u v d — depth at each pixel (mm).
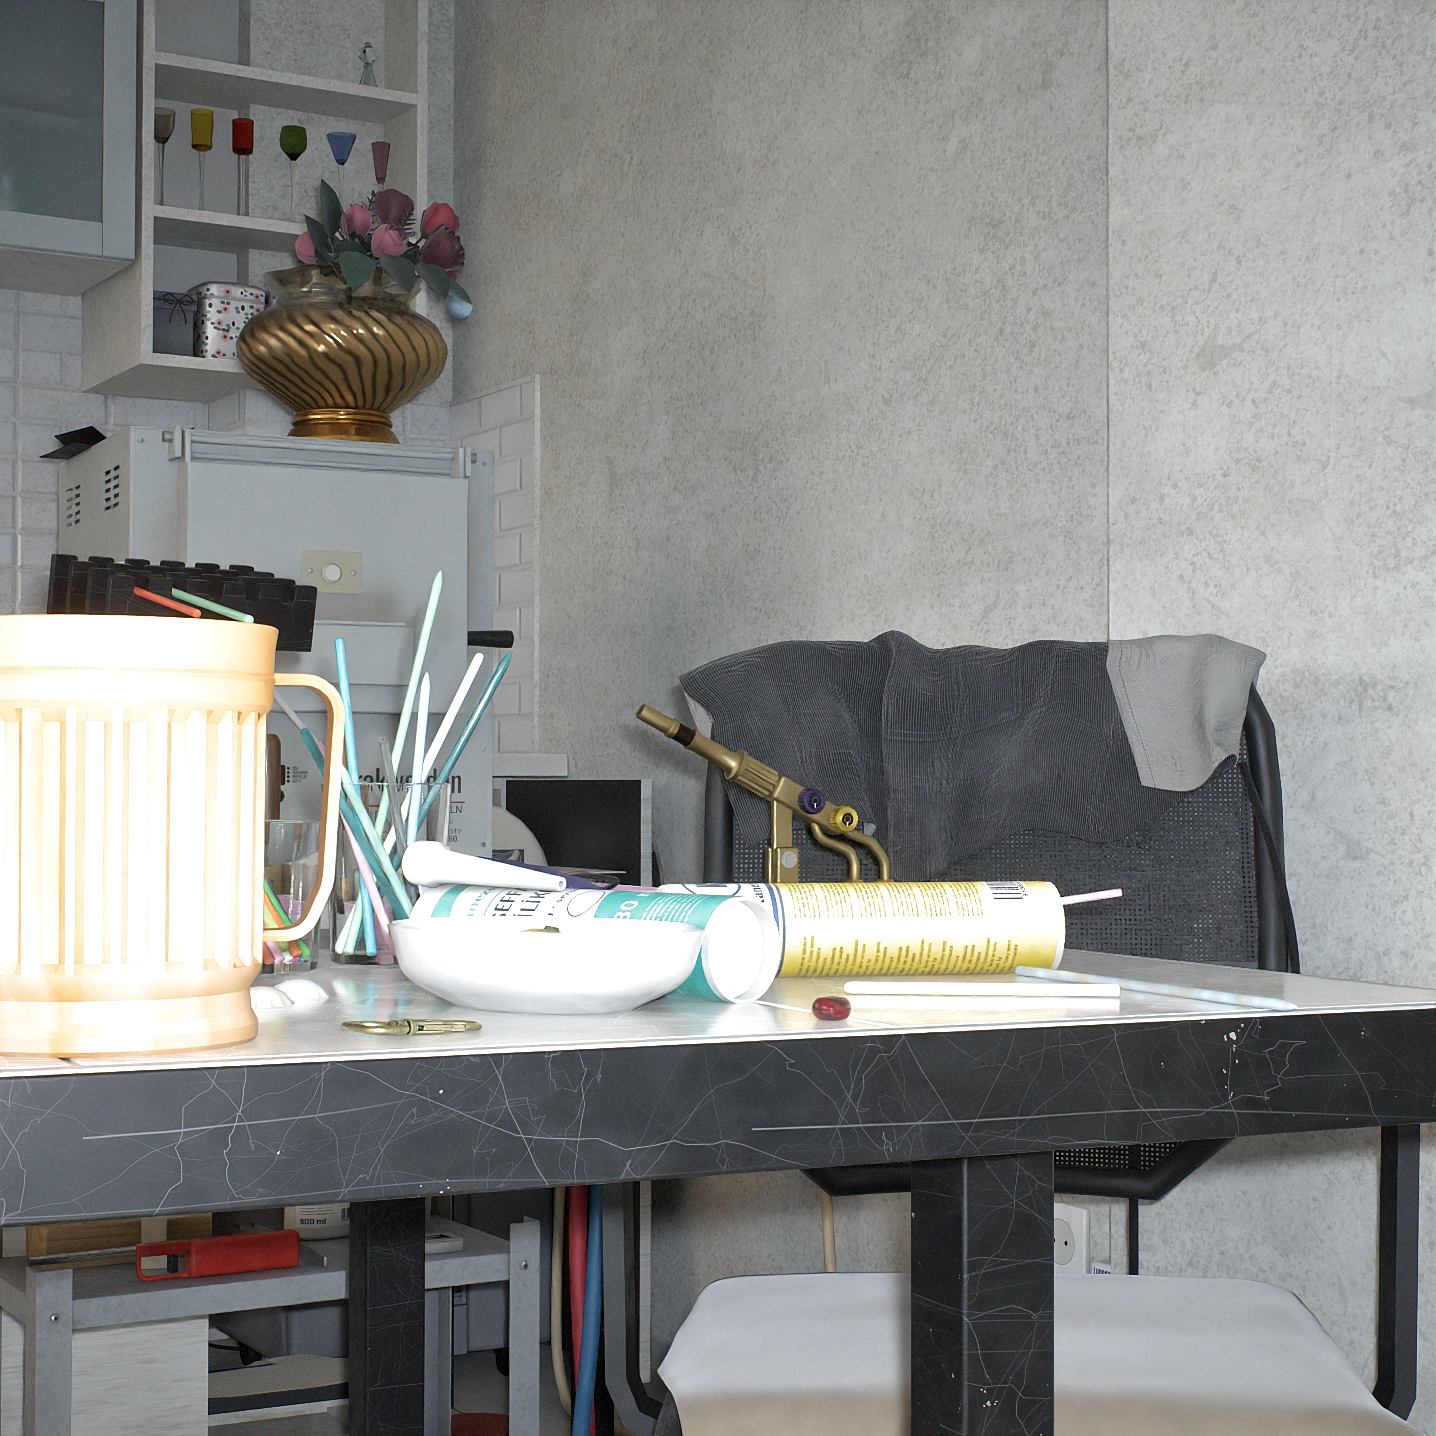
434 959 1050
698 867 3349
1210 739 1944
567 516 3702
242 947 920
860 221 3029
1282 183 2197
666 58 3458
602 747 3594
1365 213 2109
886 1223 2950
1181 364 2309
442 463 2889
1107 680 2030
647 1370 3276
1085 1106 1019
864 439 3015
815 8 3125
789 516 3161
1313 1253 2144
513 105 3884
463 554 2845
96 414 3930
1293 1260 2165
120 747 877
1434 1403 2023
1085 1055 1020
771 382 3204
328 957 1393
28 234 3565
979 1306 1093
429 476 2829
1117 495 2387
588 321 3652
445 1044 922
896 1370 1617
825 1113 967
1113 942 2004
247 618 1494
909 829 1982
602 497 3605
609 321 3594
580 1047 924
